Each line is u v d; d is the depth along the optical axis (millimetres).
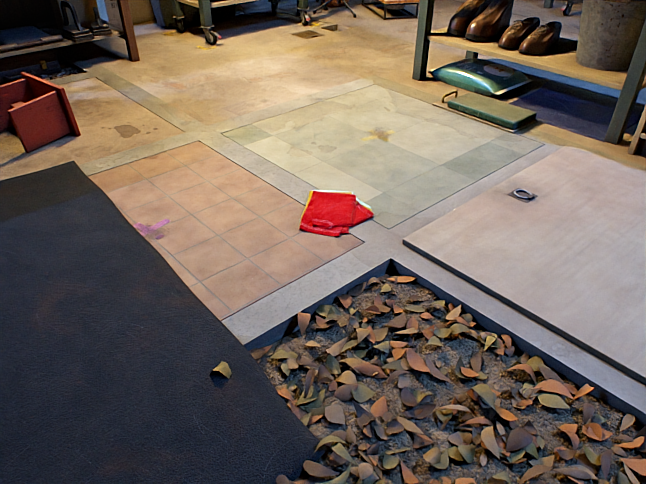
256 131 2167
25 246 1500
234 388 1096
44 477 932
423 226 1604
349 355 1217
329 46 3182
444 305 1372
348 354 1218
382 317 1331
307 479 975
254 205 1698
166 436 1010
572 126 2215
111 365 1146
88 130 2168
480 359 1217
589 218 1612
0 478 933
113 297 1325
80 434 1005
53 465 951
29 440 995
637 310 1279
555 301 1304
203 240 1539
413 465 1012
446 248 1482
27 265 1429
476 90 2532
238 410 1055
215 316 1271
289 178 1845
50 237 1536
